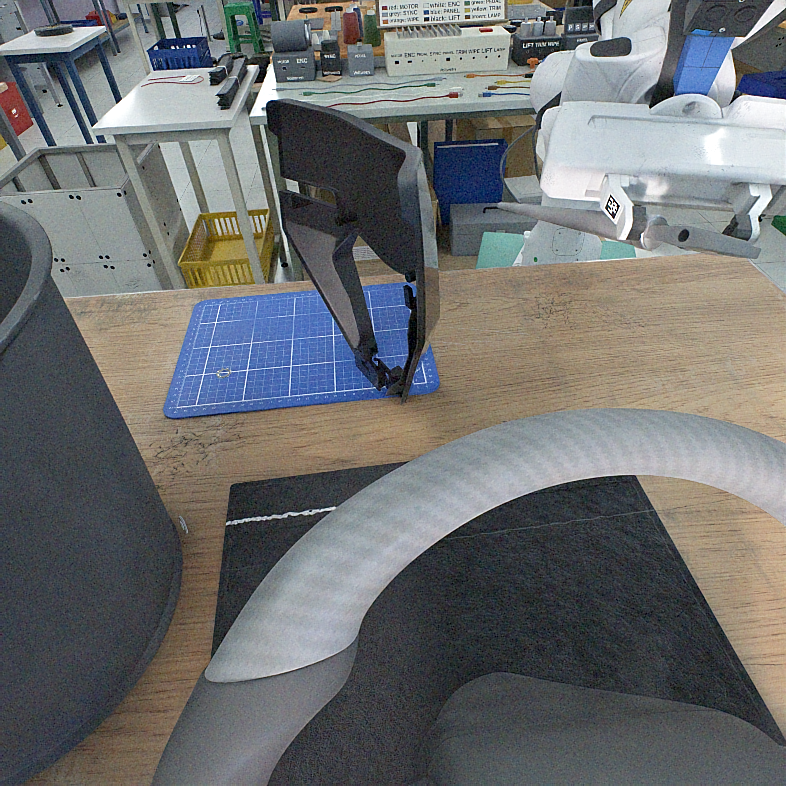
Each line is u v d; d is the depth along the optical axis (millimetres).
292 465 487
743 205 364
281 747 151
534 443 172
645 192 389
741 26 339
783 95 2655
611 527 424
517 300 667
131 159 1505
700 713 220
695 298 656
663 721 207
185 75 1795
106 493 288
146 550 339
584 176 377
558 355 586
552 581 393
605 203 377
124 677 342
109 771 320
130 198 1668
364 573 155
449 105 1452
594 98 425
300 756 319
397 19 1699
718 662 348
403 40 1613
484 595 387
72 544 262
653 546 410
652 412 190
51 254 250
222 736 144
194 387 566
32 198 1612
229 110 1480
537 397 540
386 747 320
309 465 486
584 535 419
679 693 335
